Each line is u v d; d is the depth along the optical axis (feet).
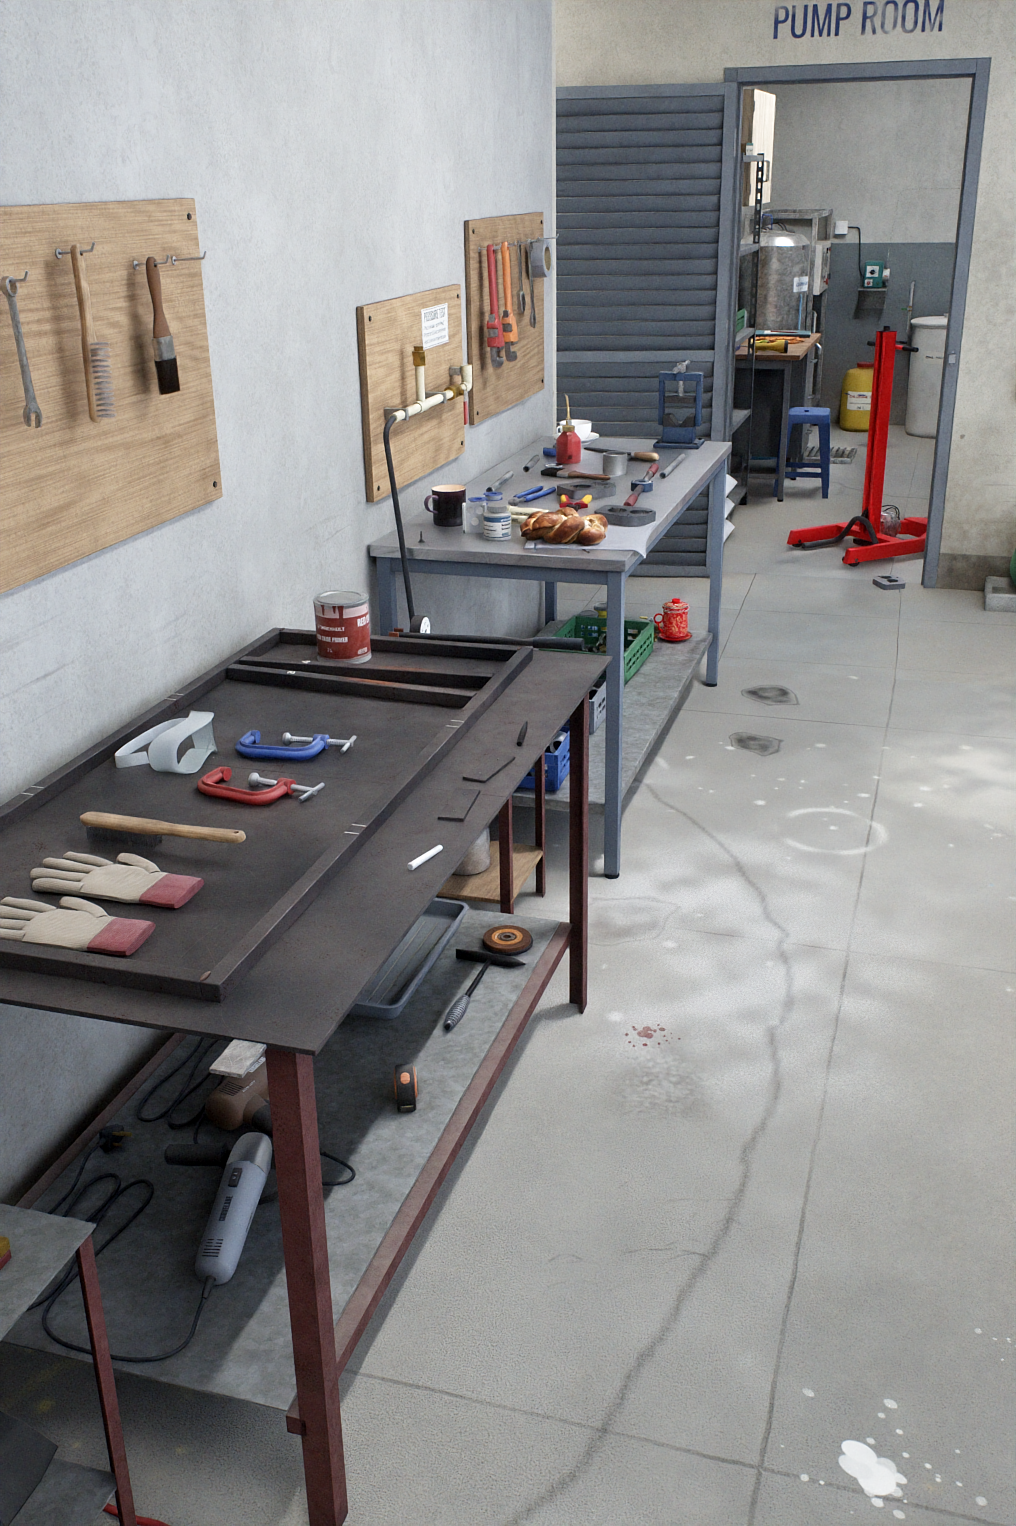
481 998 9.171
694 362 19.818
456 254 12.985
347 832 6.729
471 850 11.205
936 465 19.617
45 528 7.378
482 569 11.452
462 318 13.308
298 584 10.480
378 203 11.191
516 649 9.259
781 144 31.402
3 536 7.057
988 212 18.295
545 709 8.455
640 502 12.885
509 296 13.893
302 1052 5.227
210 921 6.120
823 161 31.281
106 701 8.190
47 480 7.354
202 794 7.379
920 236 31.265
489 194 13.692
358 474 11.339
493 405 14.260
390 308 11.444
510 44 13.847
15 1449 6.015
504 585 15.431
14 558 7.157
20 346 6.836
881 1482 6.552
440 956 9.671
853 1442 6.757
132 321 7.958
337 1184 7.498
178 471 8.586
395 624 11.912
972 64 17.736
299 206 9.899
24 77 6.965
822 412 25.599
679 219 19.176
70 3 7.253
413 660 9.346
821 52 18.182
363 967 5.744
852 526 22.285
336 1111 8.094
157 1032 9.139
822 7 17.994
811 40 18.165
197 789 7.440
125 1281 6.882
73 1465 6.068
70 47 7.287
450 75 12.402
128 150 7.864
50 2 7.100
